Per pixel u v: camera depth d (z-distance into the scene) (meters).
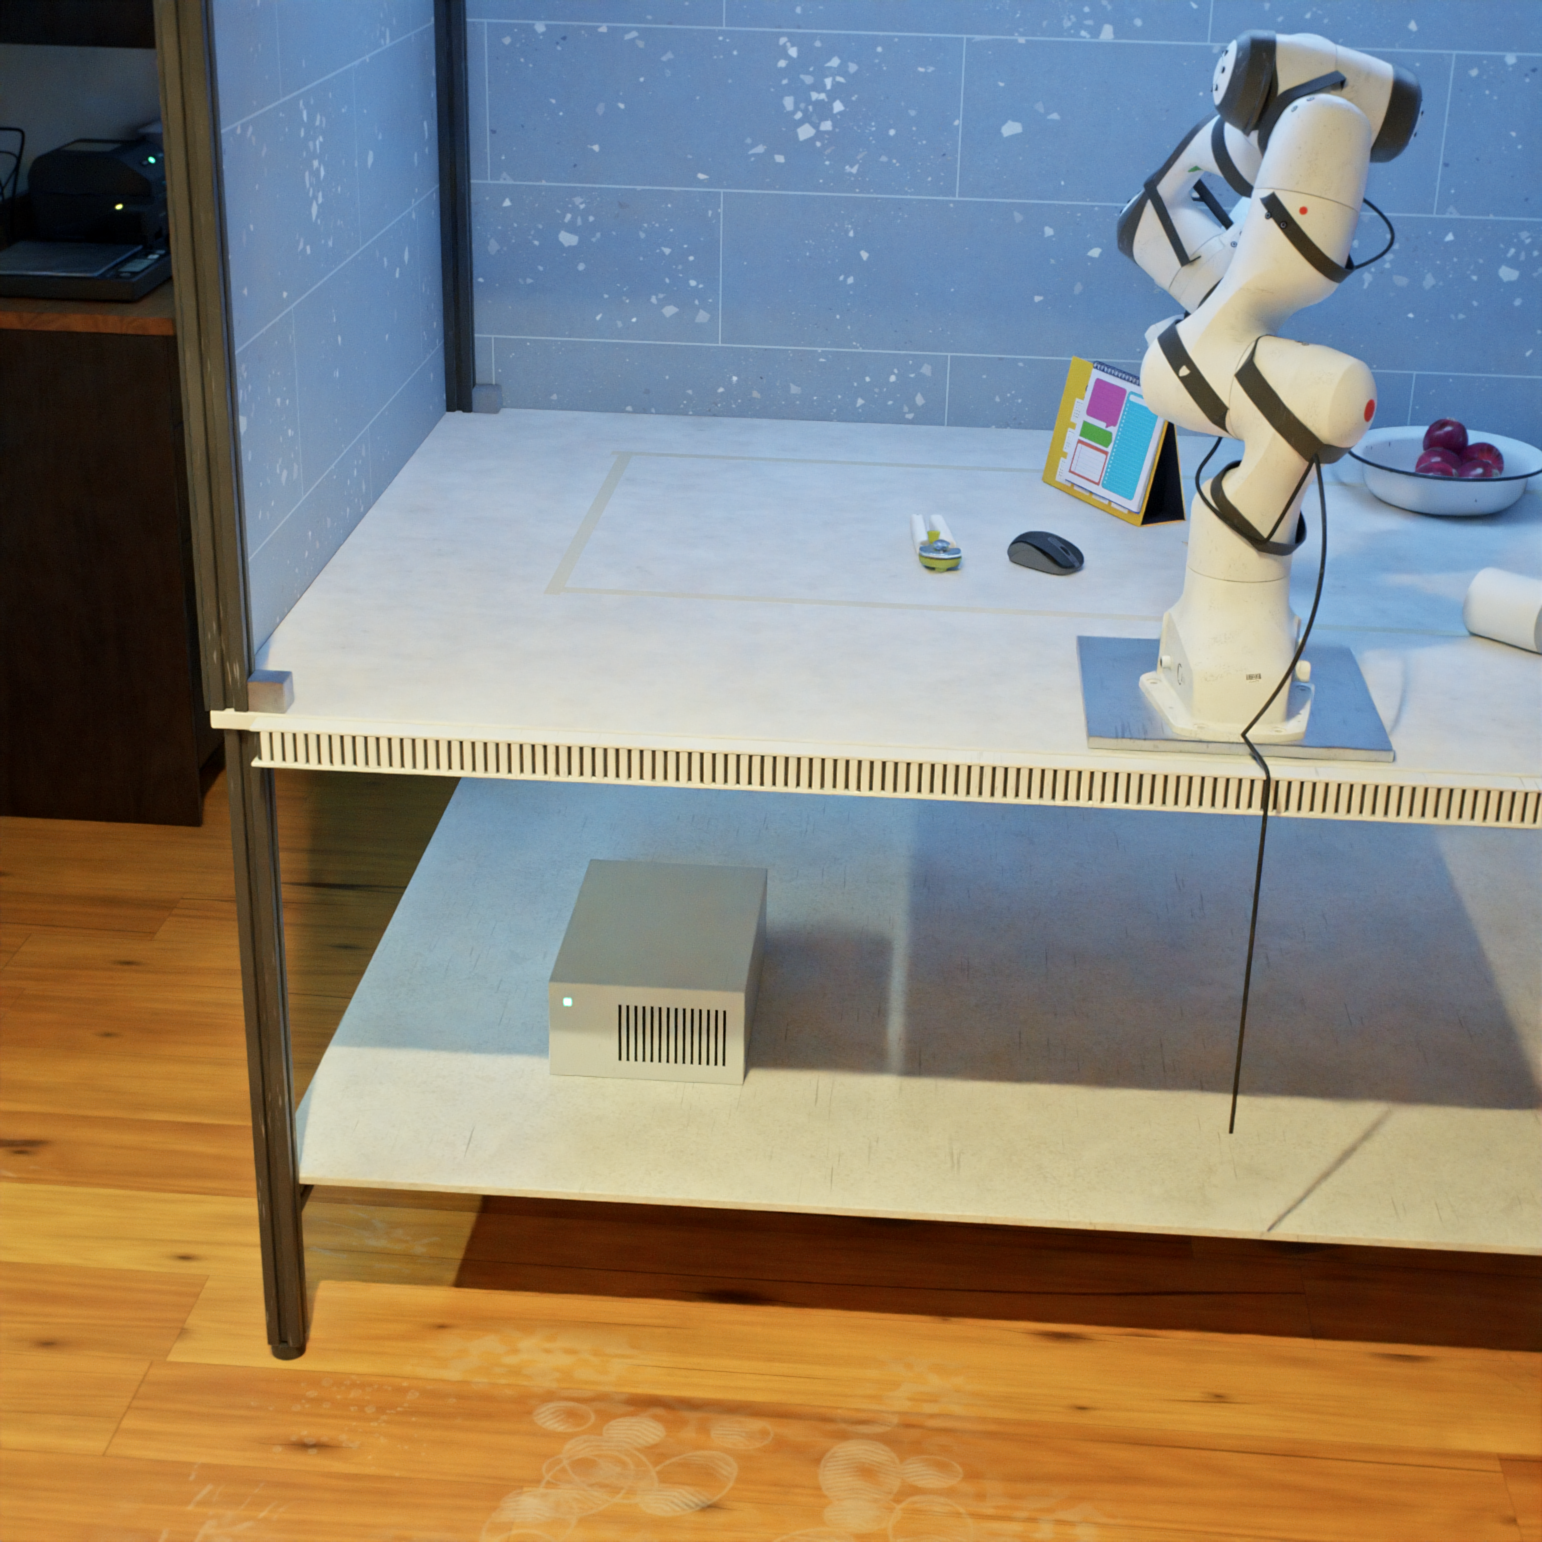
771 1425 2.834
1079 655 2.778
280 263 2.782
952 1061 3.155
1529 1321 3.059
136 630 4.194
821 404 3.751
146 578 4.156
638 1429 2.822
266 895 2.686
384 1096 3.040
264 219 2.709
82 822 4.337
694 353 3.734
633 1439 2.805
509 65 3.588
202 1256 3.119
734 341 3.722
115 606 4.181
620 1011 3.055
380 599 2.942
